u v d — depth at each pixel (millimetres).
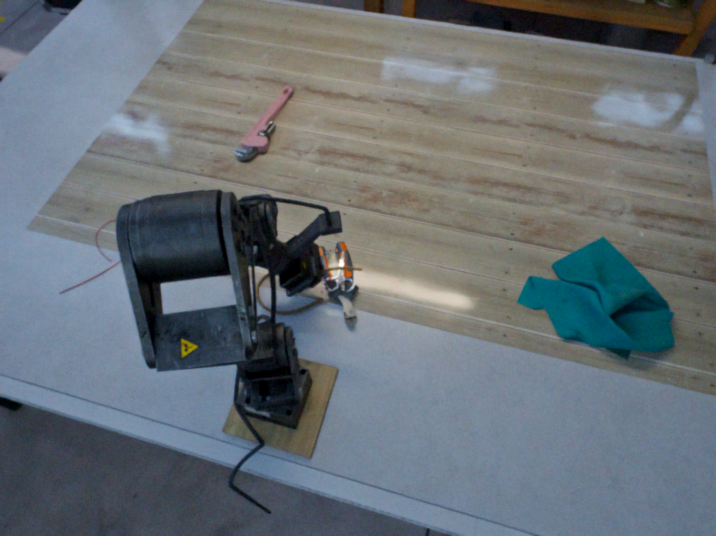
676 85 1302
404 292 986
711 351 907
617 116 1243
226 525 1439
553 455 817
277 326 739
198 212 357
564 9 2320
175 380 899
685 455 813
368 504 786
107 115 1283
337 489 799
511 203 1101
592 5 2285
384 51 1403
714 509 770
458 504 781
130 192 1140
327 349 925
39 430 1595
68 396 890
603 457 814
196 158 1194
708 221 1064
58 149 1221
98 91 1336
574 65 1354
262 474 840
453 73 1346
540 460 814
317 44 1427
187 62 1394
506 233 1058
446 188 1128
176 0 1565
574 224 1067
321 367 892
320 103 1291
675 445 822
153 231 353
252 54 1408
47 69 1391
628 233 1052
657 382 879
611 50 1387
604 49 1390
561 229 1061
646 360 901
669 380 880
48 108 1303
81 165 1189
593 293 914
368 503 787
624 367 894
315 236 810
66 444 1570
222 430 836
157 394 885
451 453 822
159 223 354
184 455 1545
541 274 1002
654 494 783
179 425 855
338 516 1446
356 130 1235
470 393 875
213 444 840
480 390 878
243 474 1512
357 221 1083
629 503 777
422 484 798
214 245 357
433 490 793
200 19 1506
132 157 1200
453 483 797
